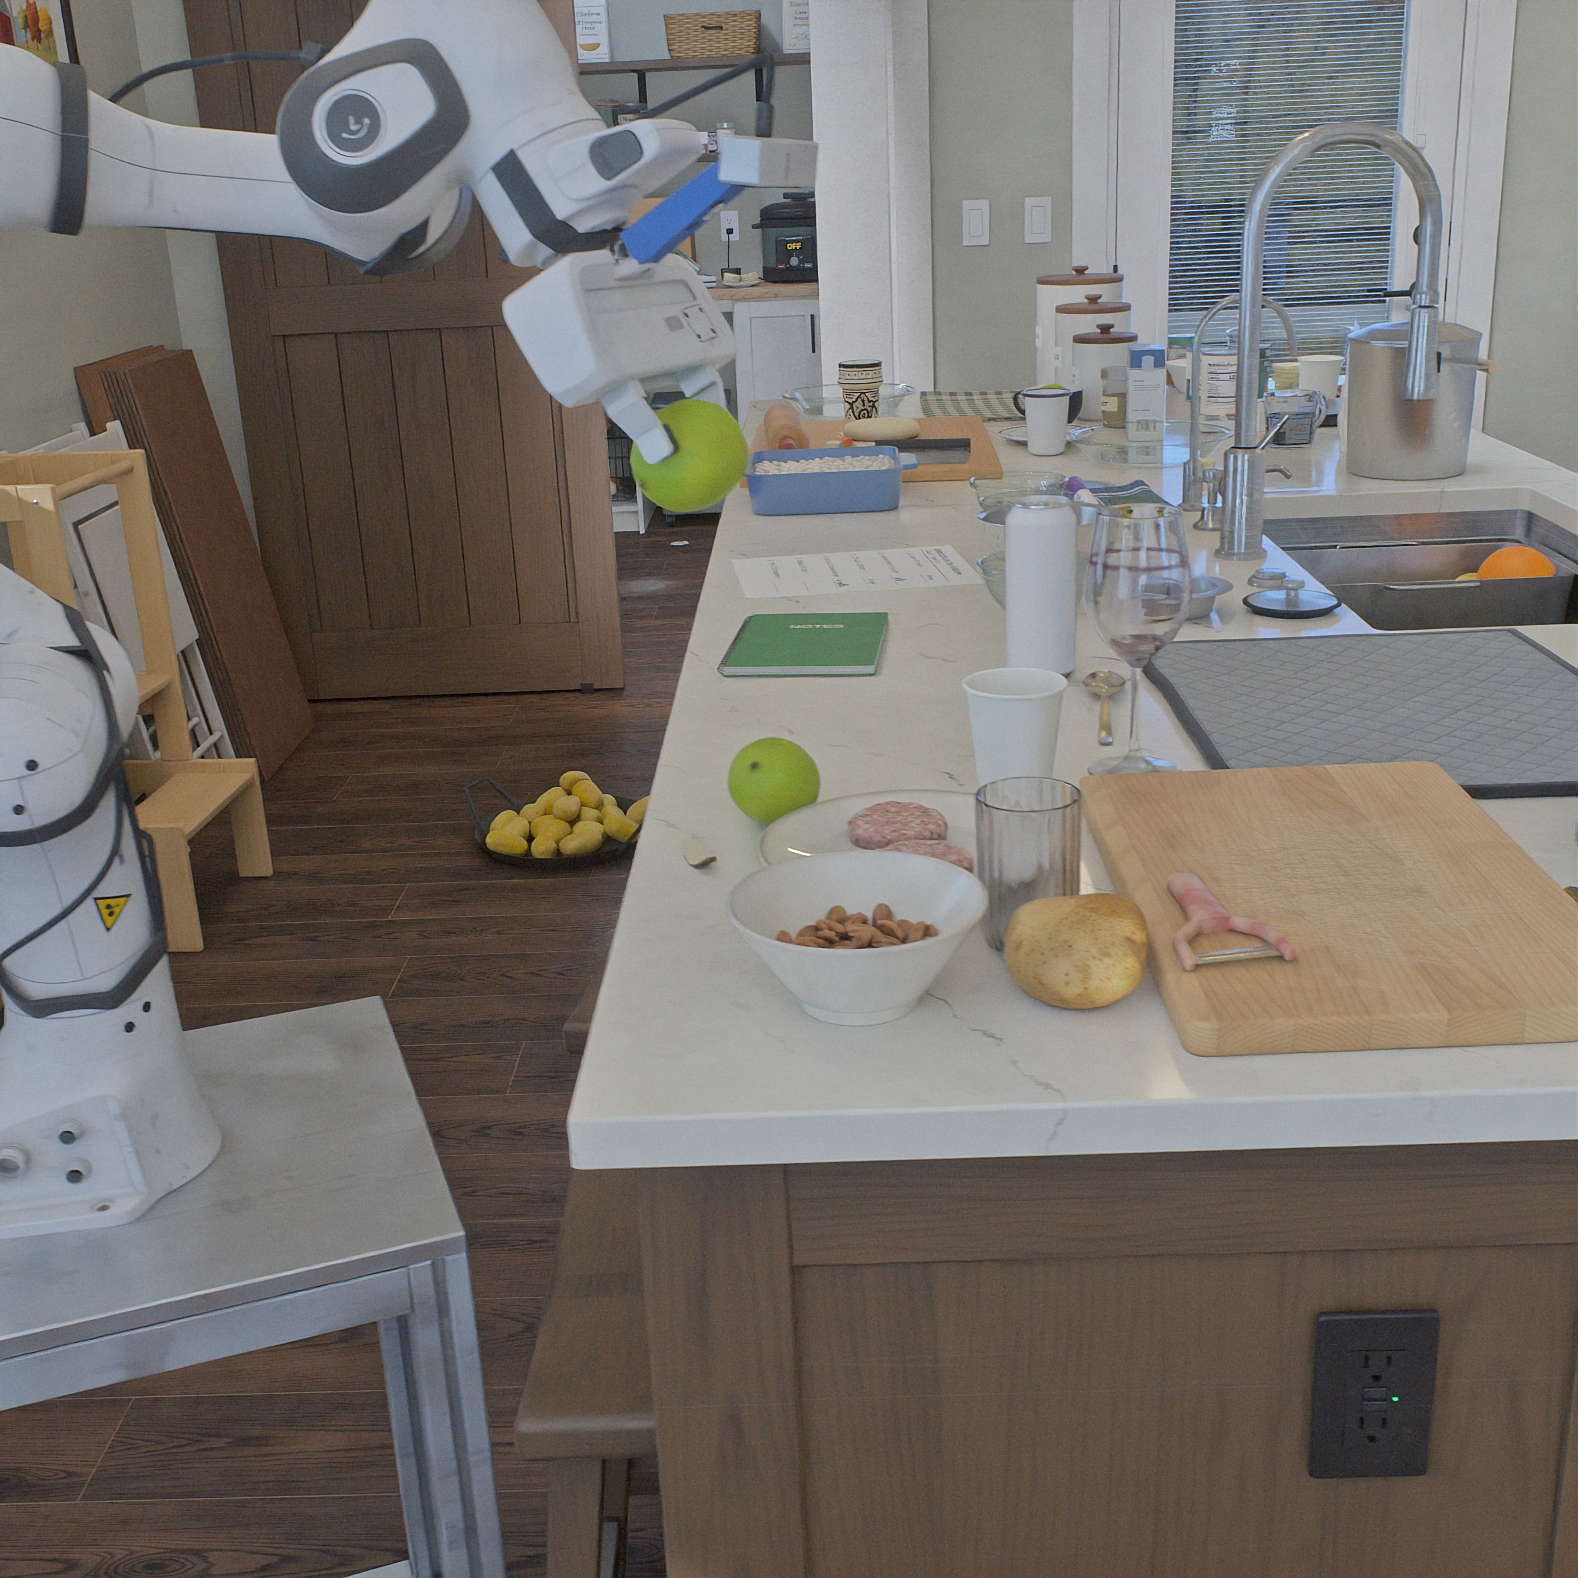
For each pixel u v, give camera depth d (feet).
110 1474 6.879
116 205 3.661
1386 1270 3.441
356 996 10.760
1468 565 8.270
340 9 14.816
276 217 3.798
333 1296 3.946
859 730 5.272
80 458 11.766
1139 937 3.512
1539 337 15.710
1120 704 5.400
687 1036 3.491
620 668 16.567
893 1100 3.223
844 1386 3.545
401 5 3.438
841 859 3.766
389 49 3.400
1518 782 4.529
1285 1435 3.567
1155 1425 3.564
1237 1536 3.649
